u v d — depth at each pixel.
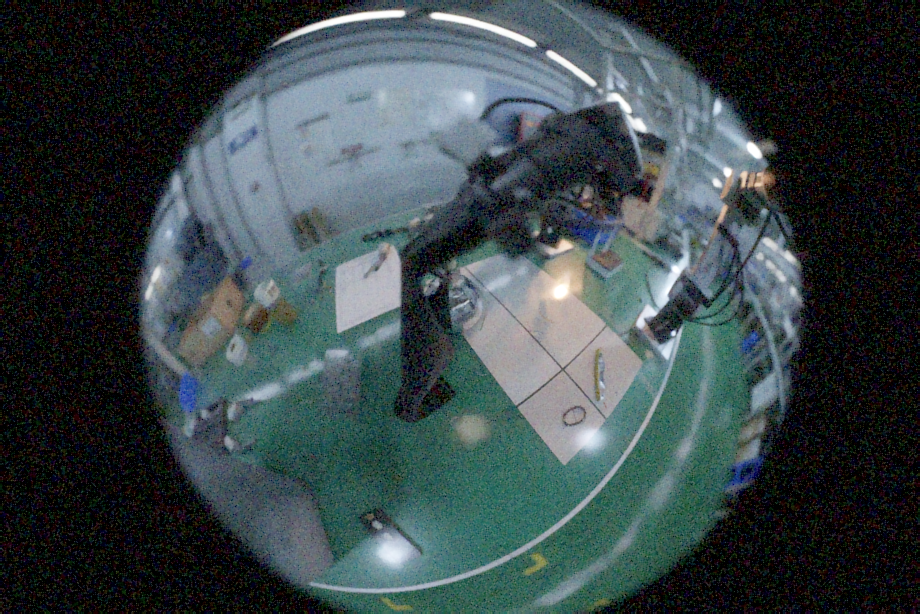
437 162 2.233
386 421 0.255
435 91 1.338
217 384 0.191
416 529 0.139
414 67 0.919
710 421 0.547
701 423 0.589
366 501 0.159
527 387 0.296
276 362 0.296
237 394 0.207
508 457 0.223
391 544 0.108
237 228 1.005
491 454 0.228
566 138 0.086
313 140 1.083
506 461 0.219
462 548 0.119
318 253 0.608
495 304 0.418
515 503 0.172
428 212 0.753
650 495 0.416
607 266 0.479
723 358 0.902
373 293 0.441
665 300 0.442
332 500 0.143
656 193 0.508
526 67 1.249
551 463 0.210
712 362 0.927
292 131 0.806
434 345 0.214
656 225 0.641
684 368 0.984
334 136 1.218
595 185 0.118
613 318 0.393
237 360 0.250
